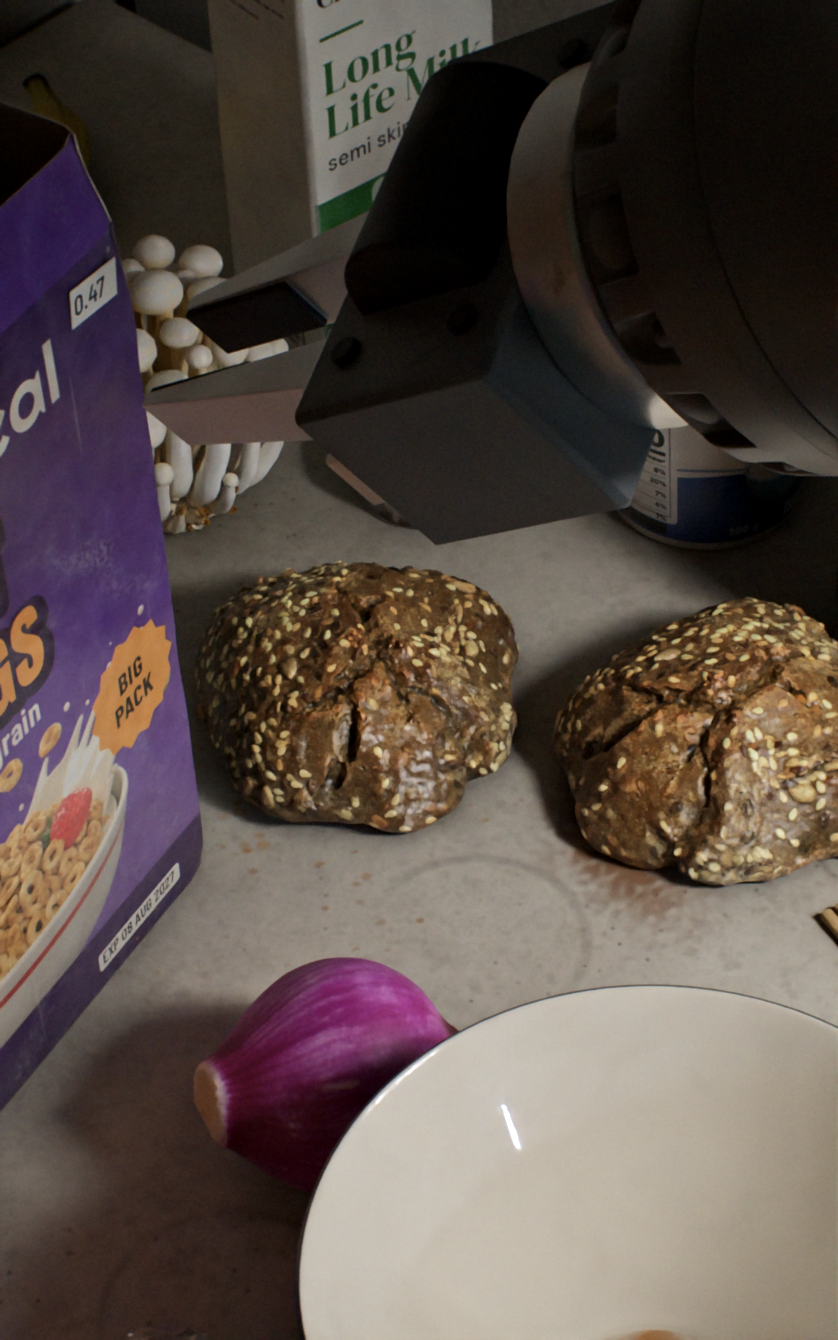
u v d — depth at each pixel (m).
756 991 0.975
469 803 1.035
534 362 0.544
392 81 1.122
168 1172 0.932
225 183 1.177
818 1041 0.858
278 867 1.018
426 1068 0.853
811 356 0.487
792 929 0.993
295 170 1.129
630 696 1.018
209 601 1.108
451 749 1.030
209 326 0.659
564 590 1.107
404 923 0.999
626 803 1.007
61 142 0.821
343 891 1.009
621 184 0.502
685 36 0.492
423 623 1.049
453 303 0.555
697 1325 0.876
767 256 0.480
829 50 0.463
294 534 1.132
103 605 0.897
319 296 0.638
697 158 0.487
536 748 1.052
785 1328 0.862
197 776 1.048
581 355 0.542
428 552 1.123
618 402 0.550
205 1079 0.908
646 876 1.010
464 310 0.547
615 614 1.098
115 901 0.969
